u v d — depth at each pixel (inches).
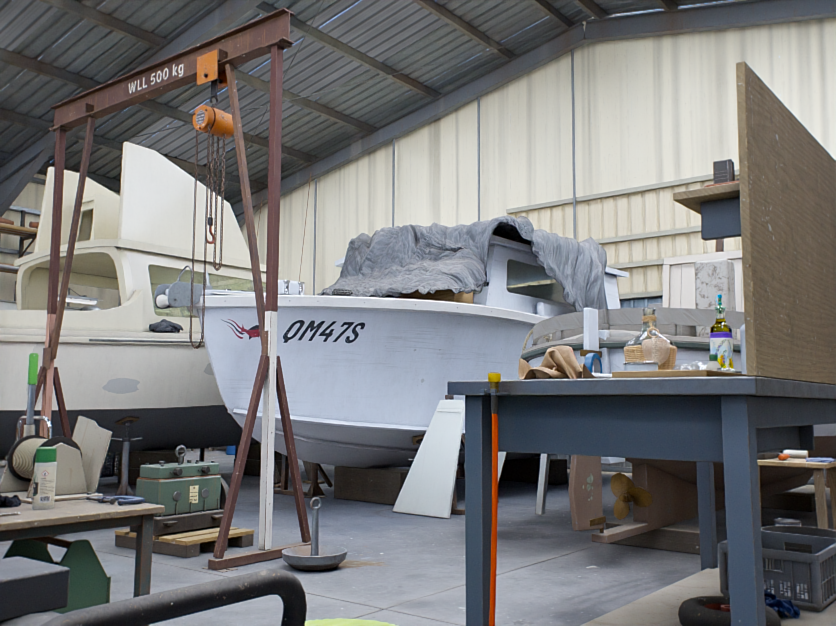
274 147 182.06
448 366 256.91
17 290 333.59
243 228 610.13
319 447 250.87
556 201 440.11
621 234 417.86
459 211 487.16
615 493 179.98
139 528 106.85
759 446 73.38
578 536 206.79
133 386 282.09
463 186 487.04
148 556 106.67
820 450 208.48
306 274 564.28
